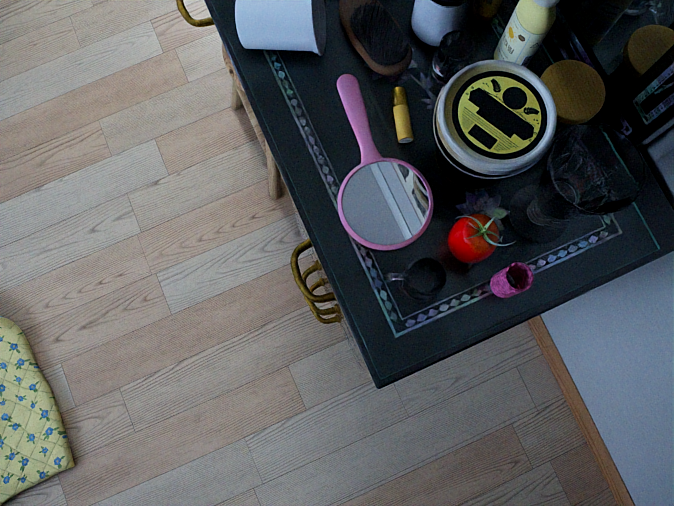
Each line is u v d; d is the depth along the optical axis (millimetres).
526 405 1322
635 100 618
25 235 1419
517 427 1311
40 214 1431
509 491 1282
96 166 1456
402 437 1309
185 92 1498
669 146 672
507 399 1325
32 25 1547
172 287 1388
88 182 1447
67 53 1527
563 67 624
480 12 726
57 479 1295
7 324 1338
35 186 1447
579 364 1203
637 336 926
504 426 1312
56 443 1290
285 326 1366
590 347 1117
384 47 712
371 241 671
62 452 1286
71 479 1294
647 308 863
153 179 1447
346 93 711
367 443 1307
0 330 1343
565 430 1309
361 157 696
